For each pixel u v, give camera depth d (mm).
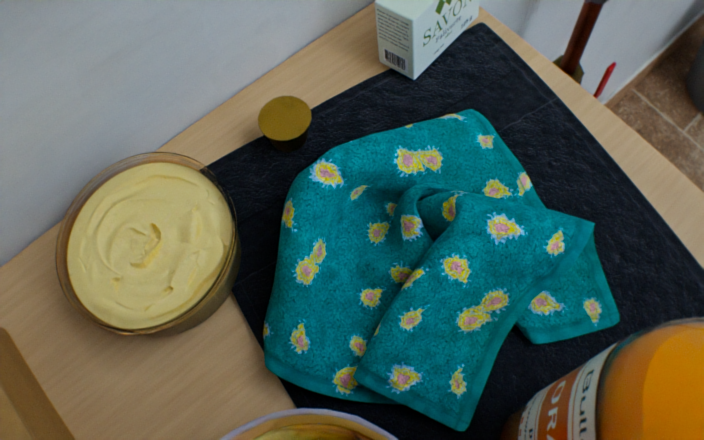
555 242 345
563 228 349
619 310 371
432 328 353
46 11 297
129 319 348
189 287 352
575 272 378
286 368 346
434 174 390
